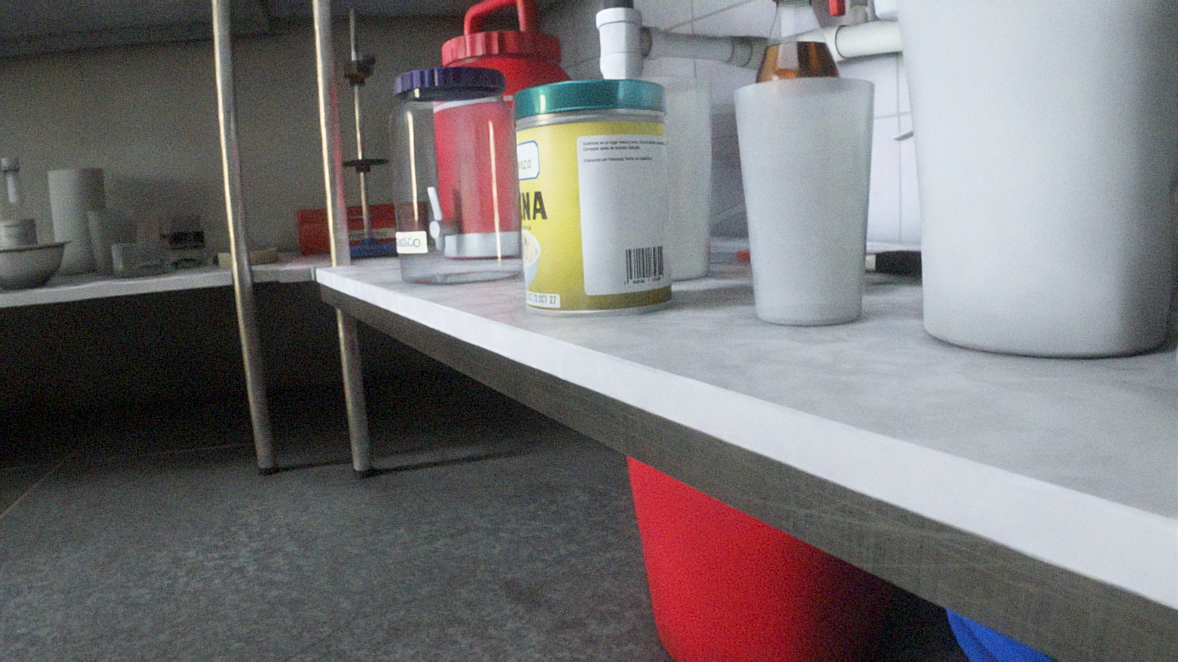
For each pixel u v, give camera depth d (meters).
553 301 0.454
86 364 1.575
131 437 1.350
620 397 0.328
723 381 0.276
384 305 0.689
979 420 0.208
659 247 0.456
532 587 0.756
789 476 0.243
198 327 1.638
